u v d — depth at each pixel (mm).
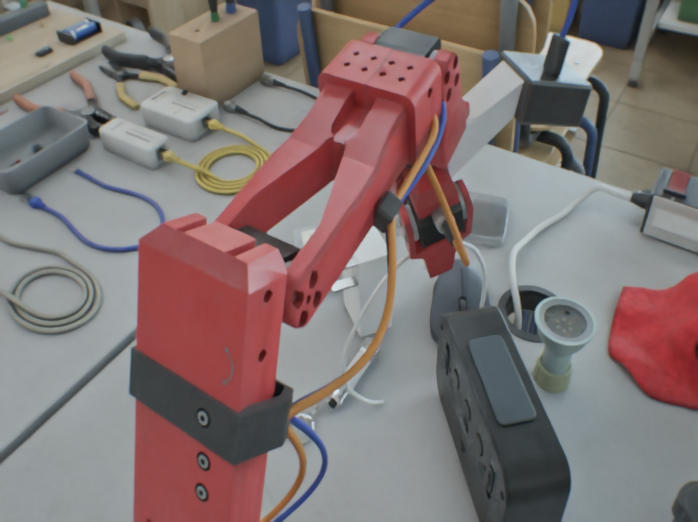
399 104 277
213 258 208
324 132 278
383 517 458
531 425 409
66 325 604
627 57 2743
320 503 467
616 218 700
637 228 687
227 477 224
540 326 501
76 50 1026
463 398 456
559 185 748
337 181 259
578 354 562
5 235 707
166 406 230
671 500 462
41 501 474
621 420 512
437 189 310
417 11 322
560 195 734
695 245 648
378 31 889
